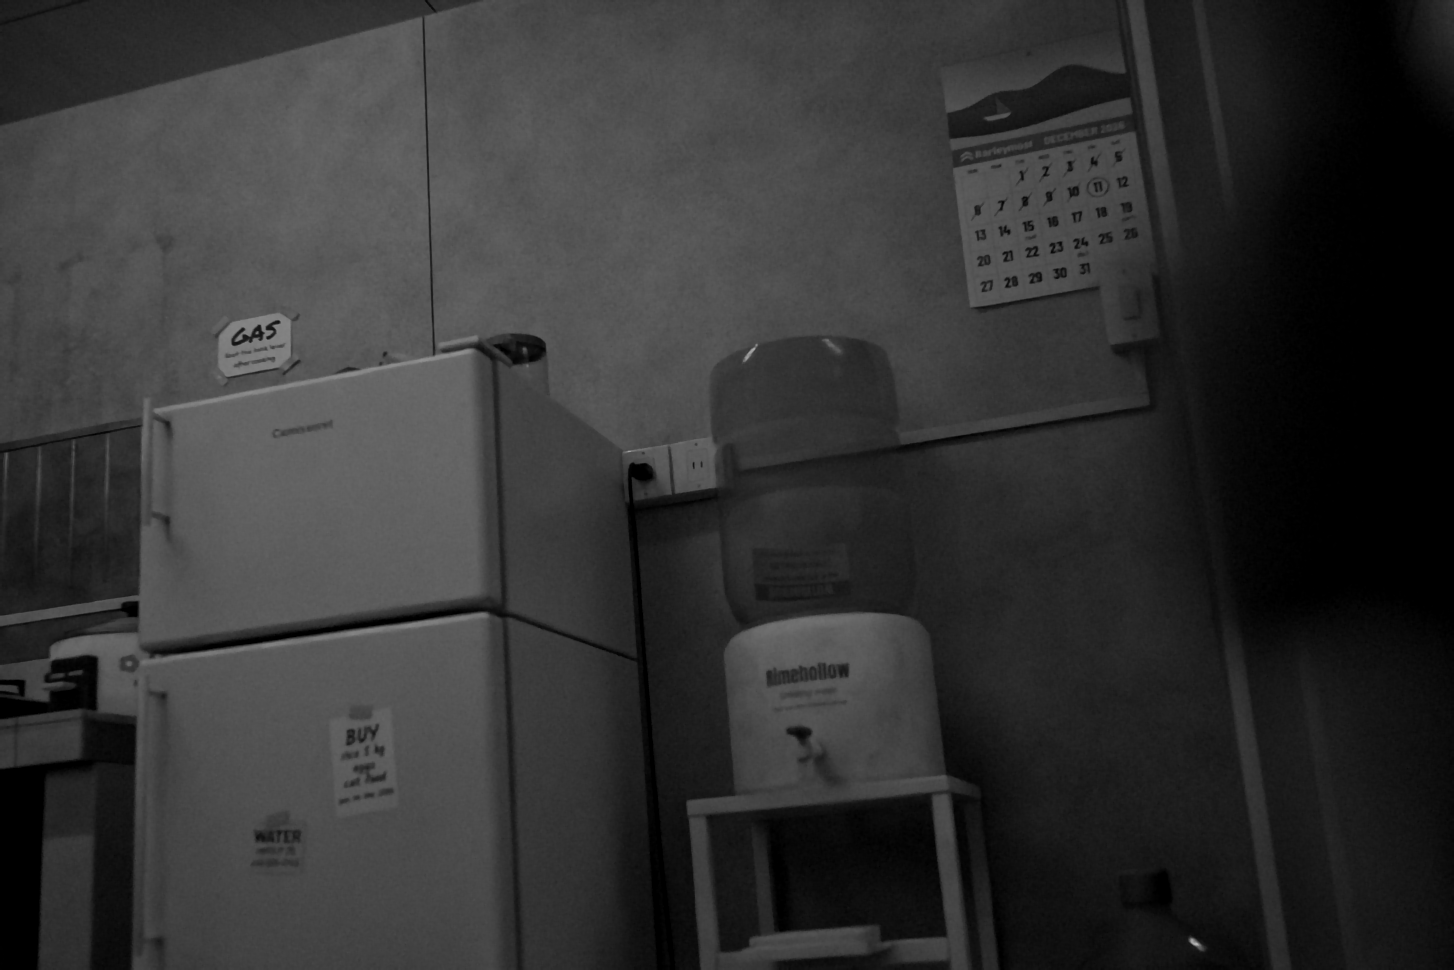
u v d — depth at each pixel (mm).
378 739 1745
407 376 1844
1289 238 128
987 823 2065
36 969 2070
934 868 2073
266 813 1767
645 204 2441
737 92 2437
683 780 2207
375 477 1826
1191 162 1822
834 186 2348
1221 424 132
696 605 2261
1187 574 140
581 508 2096
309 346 2574
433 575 1772
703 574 2269
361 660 1775
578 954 1852
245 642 1866
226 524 1874
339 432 1855
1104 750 2041
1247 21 146
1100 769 2037
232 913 1751
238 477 1885
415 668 1752
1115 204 2204
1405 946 120
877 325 2276
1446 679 121
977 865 2007
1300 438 125
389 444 1830
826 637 1858
